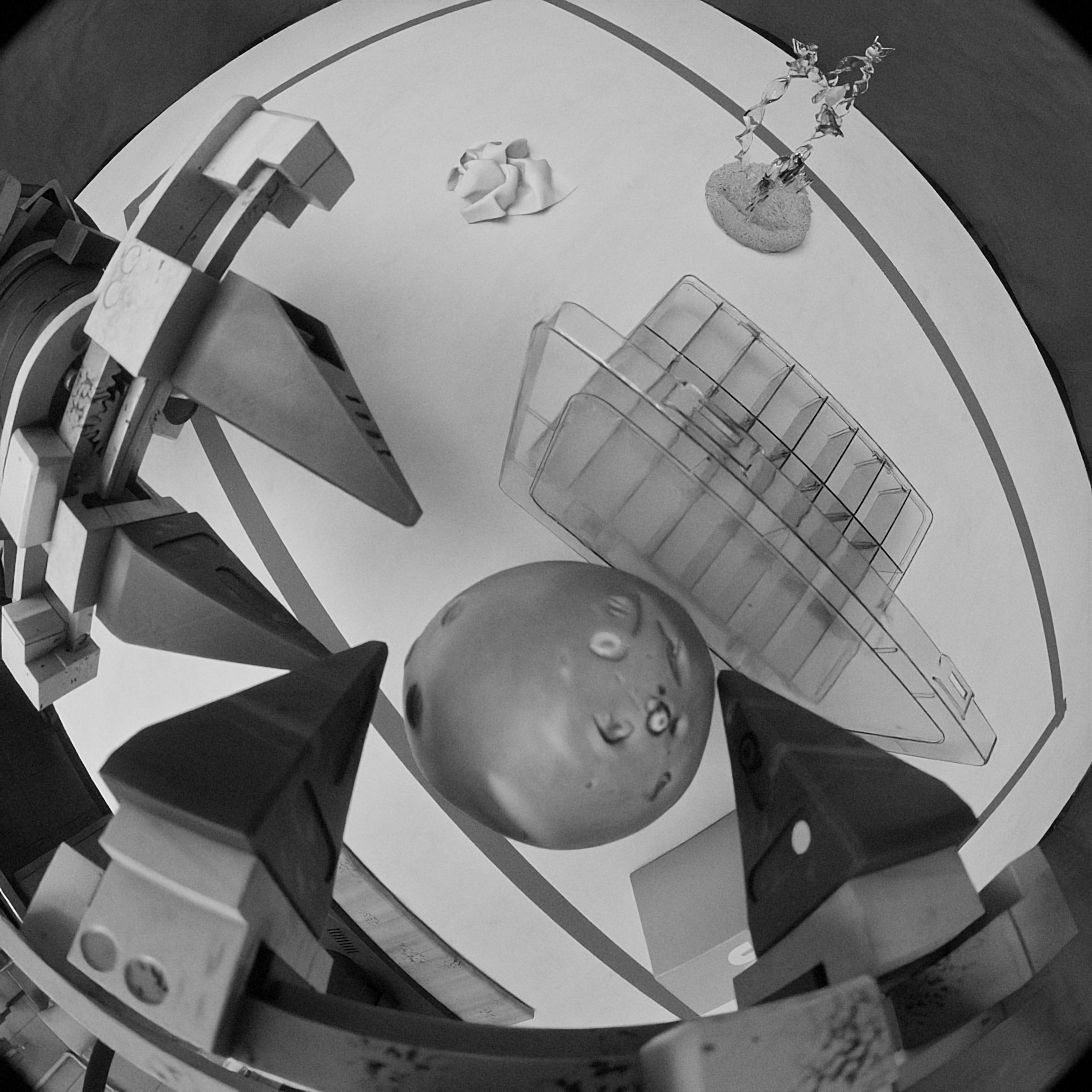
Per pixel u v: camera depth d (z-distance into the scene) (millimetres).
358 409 95
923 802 50
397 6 248
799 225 228
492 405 256
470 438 256
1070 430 251
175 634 91
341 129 253
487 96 252
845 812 52
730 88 249
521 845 260
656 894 226
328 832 64
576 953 261
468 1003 253
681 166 252
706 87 249
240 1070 108
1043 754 257
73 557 73
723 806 259
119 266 62
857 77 214
